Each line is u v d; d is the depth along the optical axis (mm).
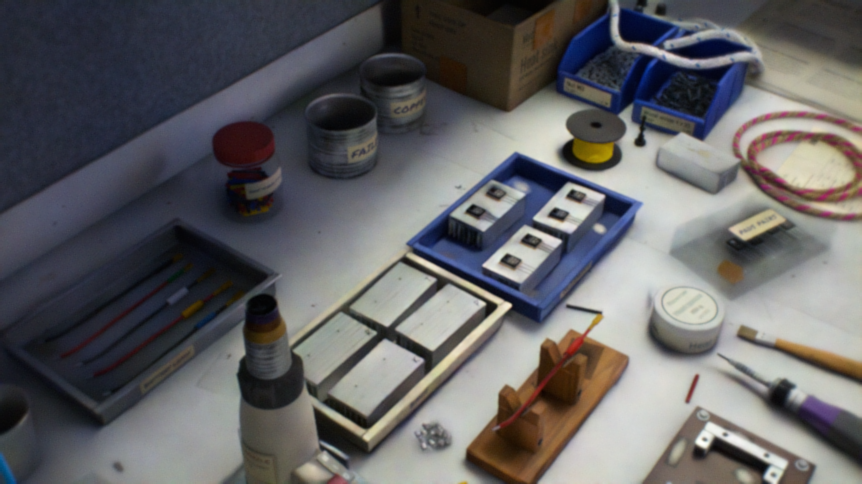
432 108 1391
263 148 1129
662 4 1617
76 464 904
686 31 1424
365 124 1218
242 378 751
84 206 1156
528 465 888
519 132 1345
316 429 831
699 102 1390
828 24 1593
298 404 769
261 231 1172
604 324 1054
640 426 945
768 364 1010
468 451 902
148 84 1168
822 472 905
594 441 930
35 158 1077
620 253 1146
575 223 1134
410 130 1344
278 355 735
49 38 1031
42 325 1029
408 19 1415
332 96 1275
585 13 1437
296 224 1183
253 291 1045
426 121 1364
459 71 1400
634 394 977
